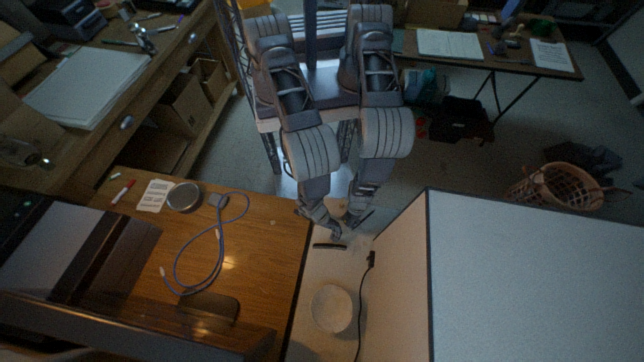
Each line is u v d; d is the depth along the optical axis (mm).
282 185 1663
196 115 1756
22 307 423
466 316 357
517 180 1888
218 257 878
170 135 1833
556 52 1439
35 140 892
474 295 371
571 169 1522
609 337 344
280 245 906
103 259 701
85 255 677
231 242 911
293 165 396
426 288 386
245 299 816
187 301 801
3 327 592
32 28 1265
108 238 705
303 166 400
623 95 2361
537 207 440
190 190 953
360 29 530
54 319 414
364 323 773
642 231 421
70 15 1203
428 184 1870
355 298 809
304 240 915
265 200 997
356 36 535
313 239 907
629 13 2424
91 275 673
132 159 1677
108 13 1373
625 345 339
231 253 891
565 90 2396
